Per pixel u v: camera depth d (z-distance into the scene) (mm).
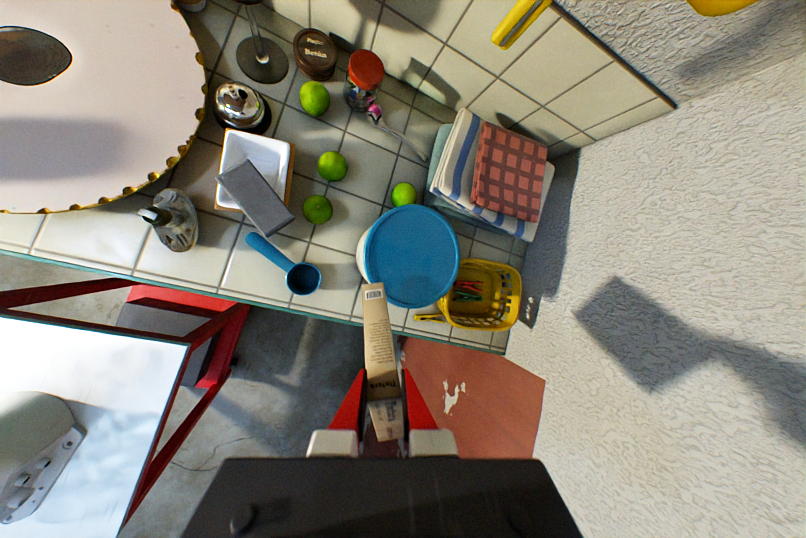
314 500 74
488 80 409
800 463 213
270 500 74
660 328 318
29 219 299
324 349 1248
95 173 292
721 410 258
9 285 897
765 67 299
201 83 329
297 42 378
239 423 1120
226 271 365
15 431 366
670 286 321
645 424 306
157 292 861
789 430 221
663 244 340
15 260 903
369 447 1018
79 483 431
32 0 278
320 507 72
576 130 462
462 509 72
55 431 402
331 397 1254
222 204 324
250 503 73
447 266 346
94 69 294
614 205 414
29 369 414
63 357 428
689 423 274
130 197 331
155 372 468
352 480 78
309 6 369
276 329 1179
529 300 513
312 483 78
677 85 346
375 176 443
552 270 485
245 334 1136
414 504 73
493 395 526
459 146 420
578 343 403
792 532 208
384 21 360
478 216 448
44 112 279
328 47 394
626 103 382
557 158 554
